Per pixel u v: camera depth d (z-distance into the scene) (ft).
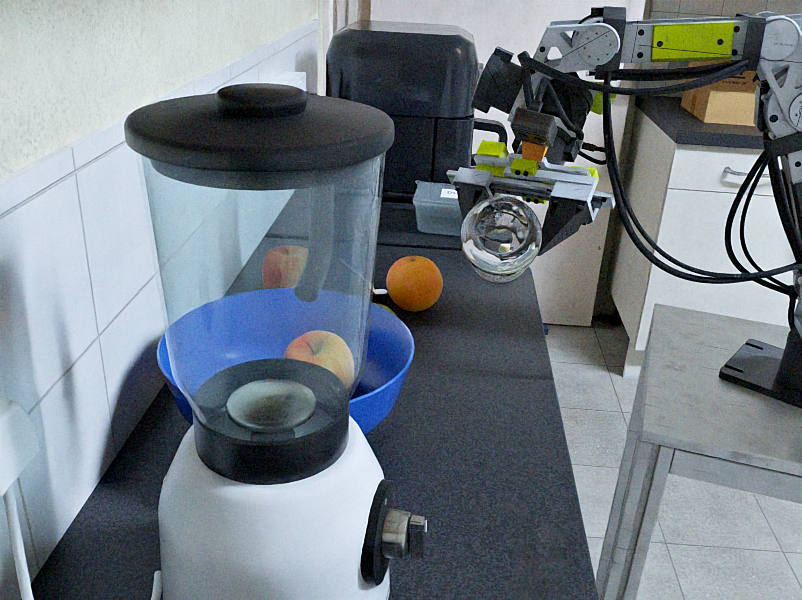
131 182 2.334
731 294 8.071
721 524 6.629
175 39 2.679
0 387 1.472
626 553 3.099
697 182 7.582
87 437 2.155
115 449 2.358
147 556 1.991
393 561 2.019
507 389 2.829
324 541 1.547
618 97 8.681
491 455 2.459
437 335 3.192
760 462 2.740
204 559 1.533
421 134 4.549
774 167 2.740
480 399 2.759
